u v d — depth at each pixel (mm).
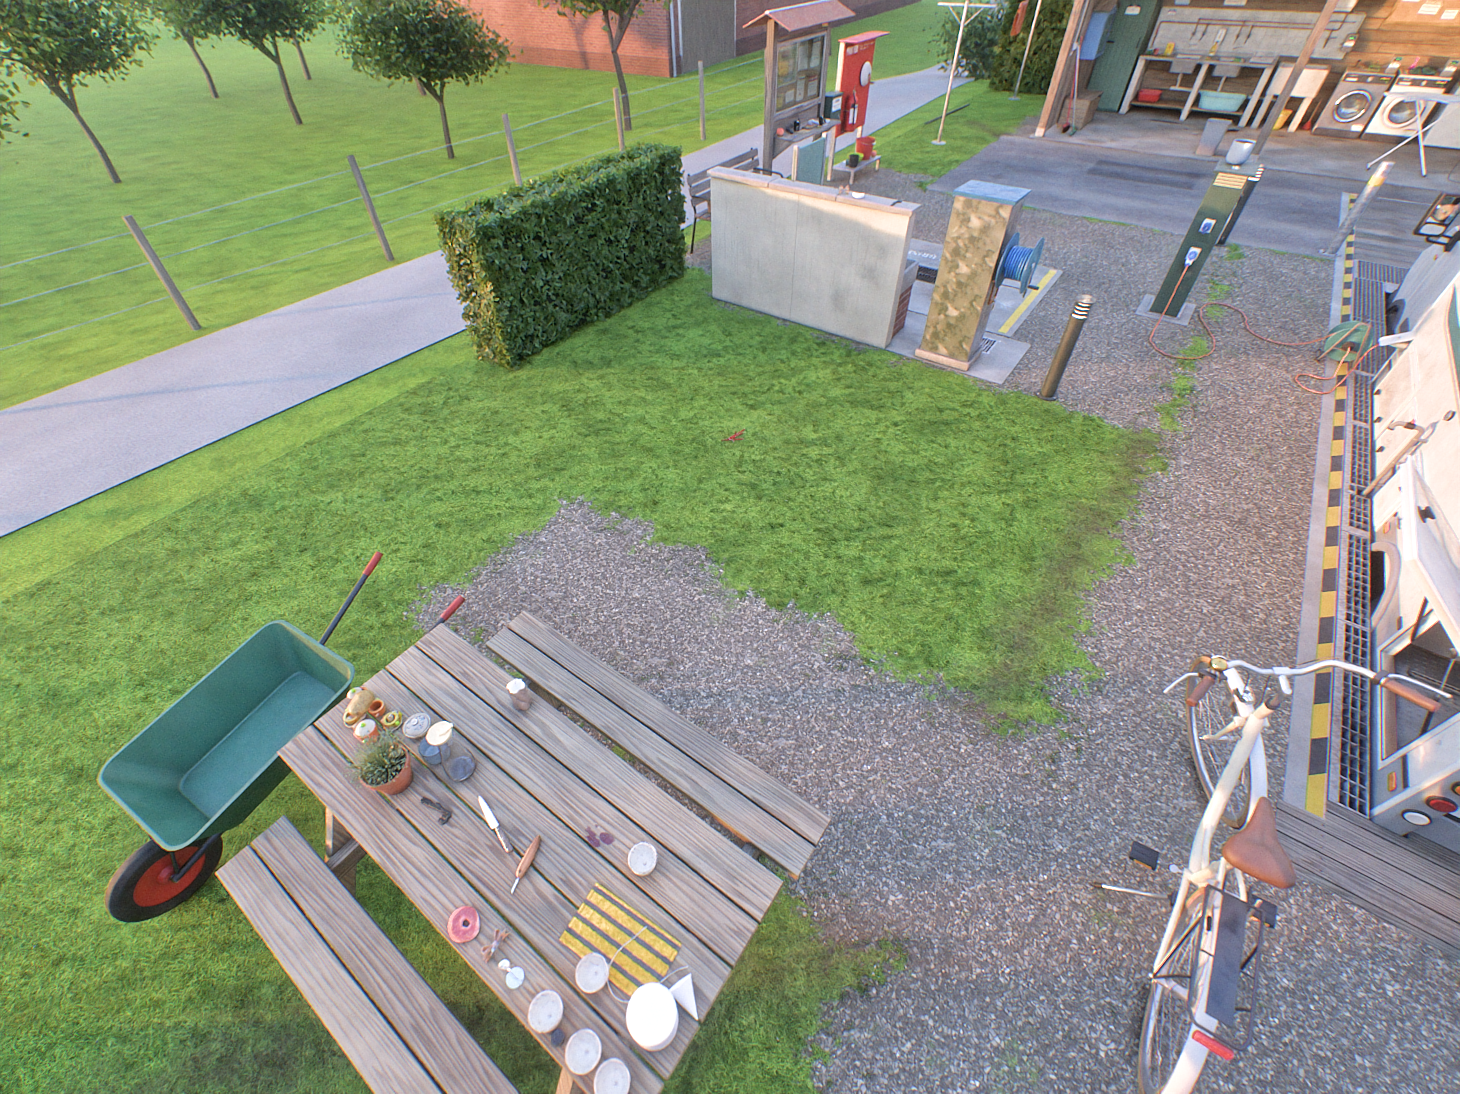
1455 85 9558
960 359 5419
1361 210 6684
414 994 1999
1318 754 2955
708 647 3456
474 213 5021
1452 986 2321
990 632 3488
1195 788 2855
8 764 3057
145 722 3203
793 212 5496
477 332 5558
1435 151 9677
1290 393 5092
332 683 2828
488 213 5198
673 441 4805
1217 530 4011
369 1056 1892
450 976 2407
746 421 4972
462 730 2317
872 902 2554
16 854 2749
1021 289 4871
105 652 3517
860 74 8739
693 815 2082
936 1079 2167
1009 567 3825
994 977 2369
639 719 2663
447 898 1920
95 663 3466
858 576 3799
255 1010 2345
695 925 1856
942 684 3262
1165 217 7941
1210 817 2406
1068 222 7888
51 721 3218
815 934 2481
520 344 5598
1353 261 6887
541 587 3790
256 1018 2328
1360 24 9902
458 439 4881
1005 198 4530
